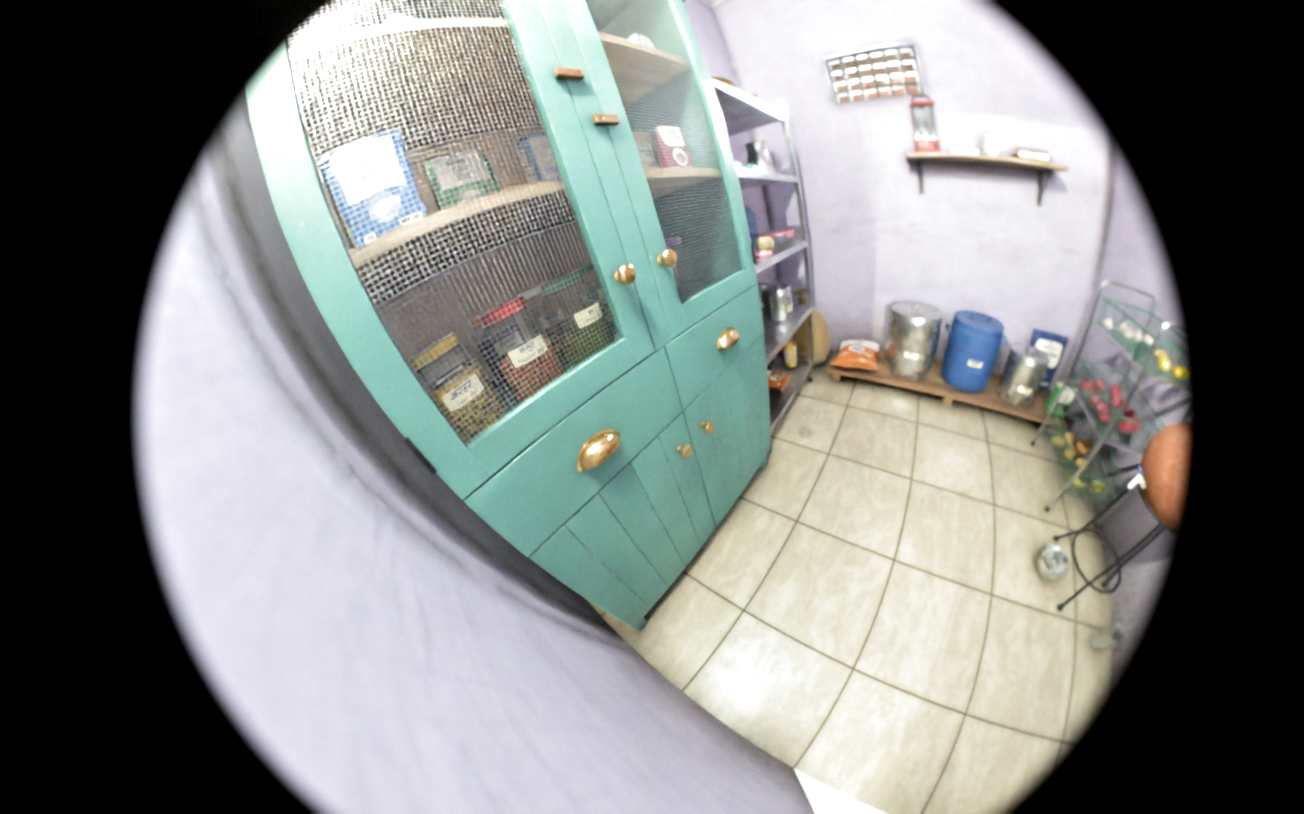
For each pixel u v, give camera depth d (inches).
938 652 17.15
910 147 29.97
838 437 48.61
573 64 9.41
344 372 11.68
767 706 20.55
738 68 37.26
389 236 8.22
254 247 3.92
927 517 30.40
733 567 36.12
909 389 51.58
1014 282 29.44
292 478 3.99
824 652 23.33
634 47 11.96
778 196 56.24
